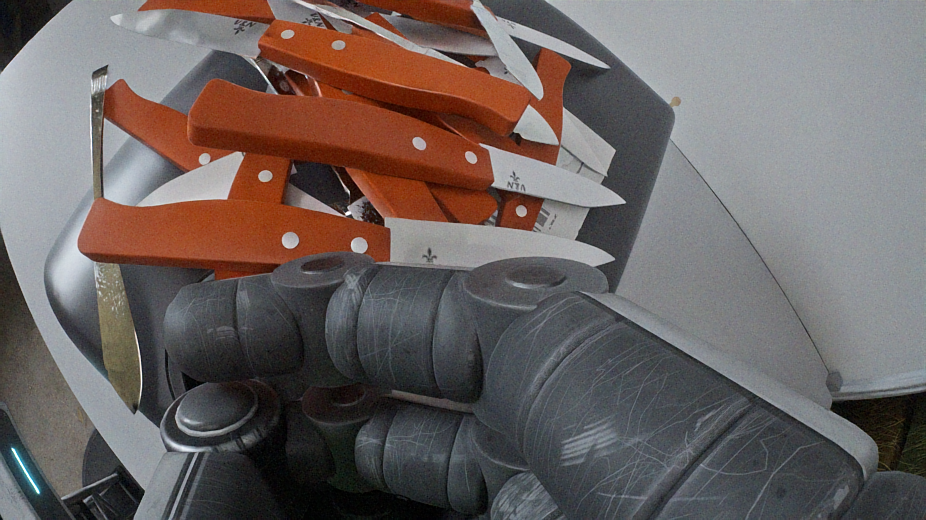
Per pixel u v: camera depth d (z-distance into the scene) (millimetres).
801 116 404
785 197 494
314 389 91
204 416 68
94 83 157
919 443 633
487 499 72
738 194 558
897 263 383
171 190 164
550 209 233
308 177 199
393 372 67
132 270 162
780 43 366
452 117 191
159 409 152
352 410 83
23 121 322
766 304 574
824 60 334
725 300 546
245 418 72
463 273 70
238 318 69
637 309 54
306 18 178
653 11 465
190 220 125
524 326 54
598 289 60
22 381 731
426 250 158
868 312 465
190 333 66
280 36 155
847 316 505
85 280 153
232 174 176
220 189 173
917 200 315
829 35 310
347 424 79
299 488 80
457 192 186
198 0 167
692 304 525
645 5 466
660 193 555
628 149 267
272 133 126
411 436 77
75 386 294
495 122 171
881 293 429
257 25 159
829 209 444
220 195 172
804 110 395
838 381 566
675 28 460
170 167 179
